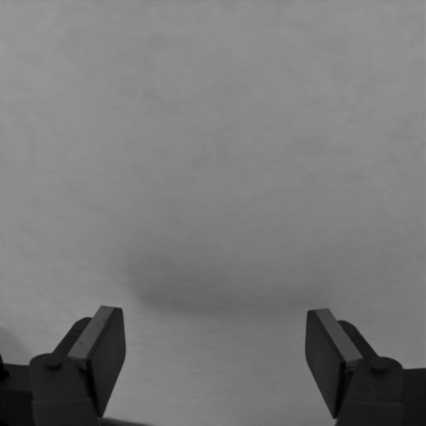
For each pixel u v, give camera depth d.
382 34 0.084
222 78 0.087
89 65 0.084
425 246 0.112
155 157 0.094
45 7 0.079
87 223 0.104
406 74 0.088
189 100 0.088
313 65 0.086
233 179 0.098
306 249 0.109
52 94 0.087
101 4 0.079
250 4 0.080
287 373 0.148
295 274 0.114
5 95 0.087
